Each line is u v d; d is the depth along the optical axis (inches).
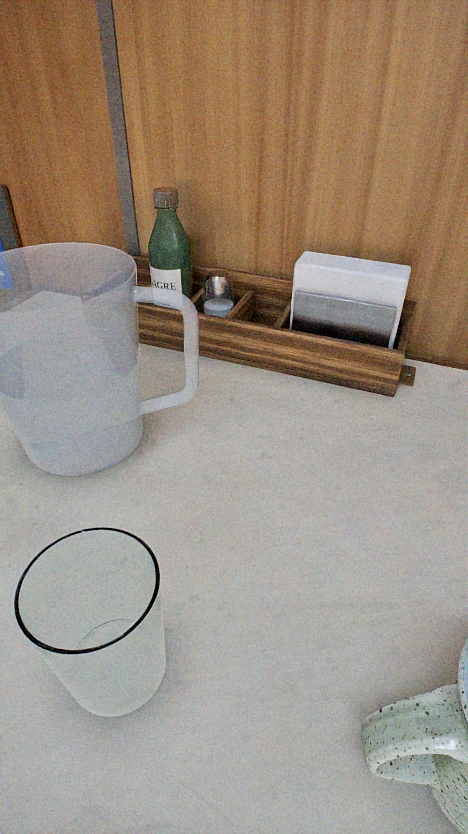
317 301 20.24
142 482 16.55
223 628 12.43
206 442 18.21
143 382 21.36
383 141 18.97
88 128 23.12
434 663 11.70
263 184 21.72
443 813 9.06
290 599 13.10
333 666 11.66
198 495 16.10
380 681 11.37
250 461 17.41
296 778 9.79
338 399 20.45
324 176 20.57
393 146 18.94
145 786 9.65
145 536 14.74
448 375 22.01
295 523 15.19
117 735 10.41
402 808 9.35
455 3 15.63
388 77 17.62
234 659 11.79
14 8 20.87
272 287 23.64
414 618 12.65
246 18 18.10
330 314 20.38
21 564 13.88
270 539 14.69
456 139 18.02
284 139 20.26
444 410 19.90
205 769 9.91
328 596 13.17
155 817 9.23
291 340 20.78
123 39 20.12
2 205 27.12
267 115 19.94
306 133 19.81
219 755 10.13
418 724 7.83
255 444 18.14
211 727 10.57
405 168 19.26
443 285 21.47
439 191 19.30
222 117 20.63
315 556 14.21
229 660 11.77
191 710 10.85
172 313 22.25
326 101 18.84
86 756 10.07
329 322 20.61
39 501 15.81
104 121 22.62
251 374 21.93
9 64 22.55
